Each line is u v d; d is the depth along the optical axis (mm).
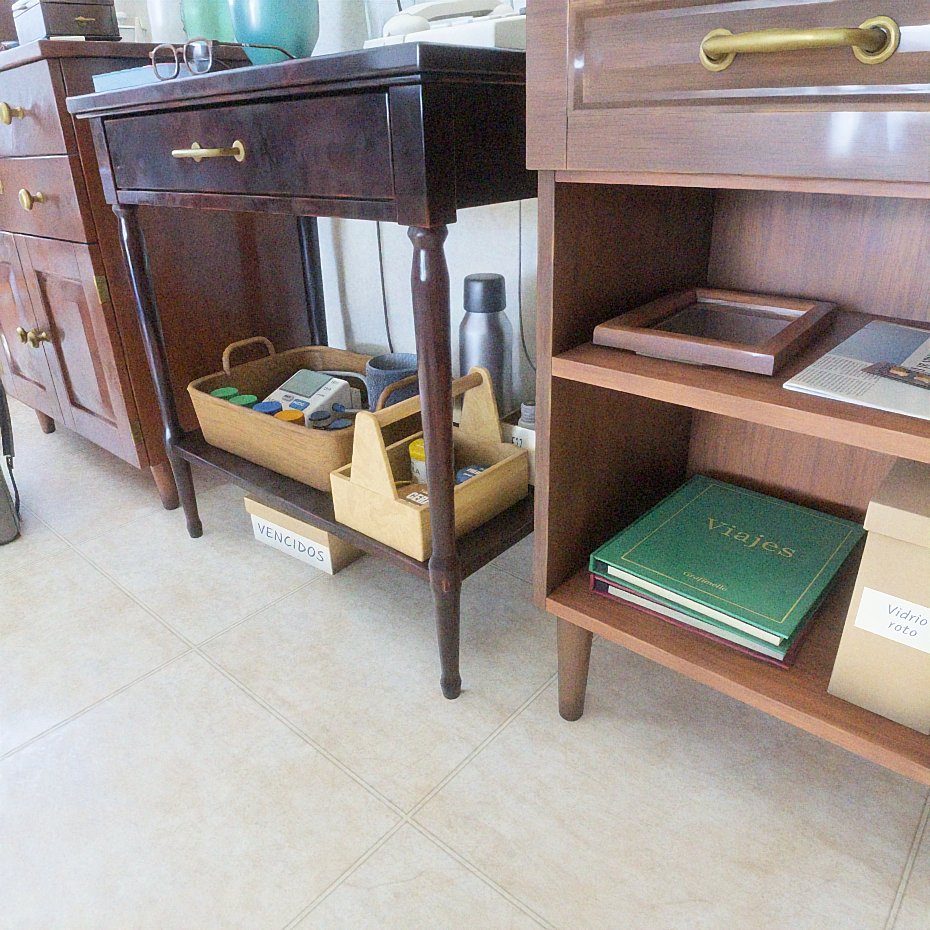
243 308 1337
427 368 696
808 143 436
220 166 805
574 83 526
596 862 681
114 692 911
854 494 845
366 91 680
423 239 641
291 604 1076
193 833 721
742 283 848
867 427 489
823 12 409
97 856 697
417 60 547
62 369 1376
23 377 1574
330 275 1388
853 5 399
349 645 987
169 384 1140
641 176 535
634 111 503
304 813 741
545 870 675
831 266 776
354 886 666
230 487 1437
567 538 768
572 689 821
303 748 822
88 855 698
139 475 1500
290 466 1020
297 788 771
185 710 880
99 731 850
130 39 1365
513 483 935
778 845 688
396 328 1315
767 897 640
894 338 668
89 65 1025
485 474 880
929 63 383
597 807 738
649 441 867
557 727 841
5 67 1062
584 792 756
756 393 550
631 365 621
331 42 1175
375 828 723
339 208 697
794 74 431
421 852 697
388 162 633
